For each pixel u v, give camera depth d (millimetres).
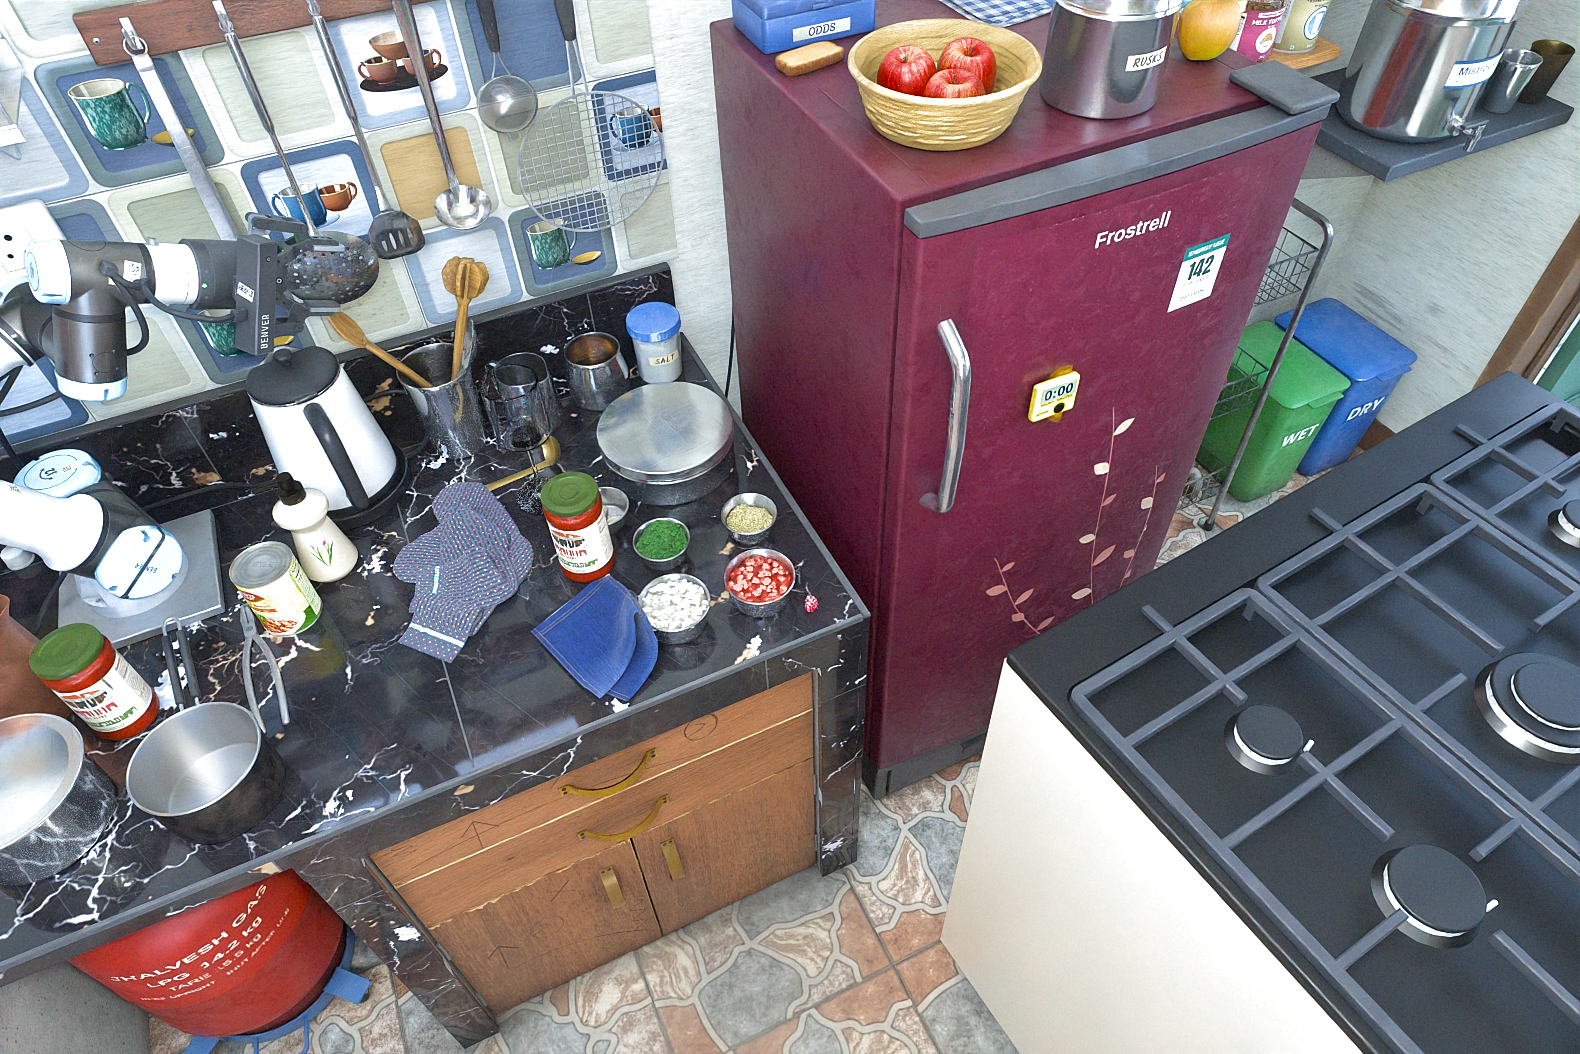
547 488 1271
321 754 1191
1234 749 1045
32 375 1309
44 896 1084
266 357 1364
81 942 1062
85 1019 1540
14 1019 1374
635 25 1343
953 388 1119
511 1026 1703
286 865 1127
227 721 1168
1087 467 1414
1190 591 1155
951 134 1063
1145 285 1197
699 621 1253
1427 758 1036
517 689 1244
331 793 1156
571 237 1511
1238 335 1379
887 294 1124
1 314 1063
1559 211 1957
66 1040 1473
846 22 1278
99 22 1079
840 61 1247
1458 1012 873
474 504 1453
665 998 1726
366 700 1240
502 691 1243
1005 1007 1592
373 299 1441
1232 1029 1012
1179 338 1306
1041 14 1323
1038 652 1104
